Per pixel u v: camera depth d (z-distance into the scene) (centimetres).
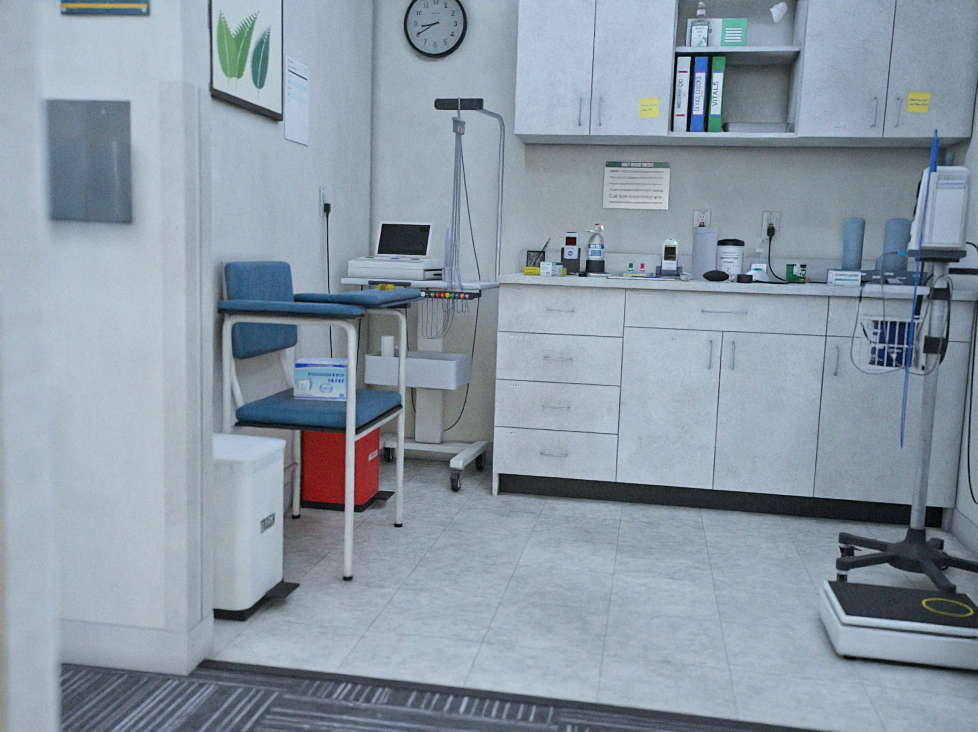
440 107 364.5
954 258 271.4
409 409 442.0
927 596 251.1
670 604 269.3
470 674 220.5
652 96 374.4
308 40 347.9
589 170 414.6
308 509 352.9
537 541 323.3
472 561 300.2
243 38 290.3
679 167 407.8
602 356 365.6
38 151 77.0
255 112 304.8
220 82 276.8
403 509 357.1
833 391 352.3
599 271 403.7
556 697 210.7
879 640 233.9
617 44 374.4
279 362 336.6
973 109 355.4
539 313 367.9
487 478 410.3
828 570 304.6
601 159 413.1
